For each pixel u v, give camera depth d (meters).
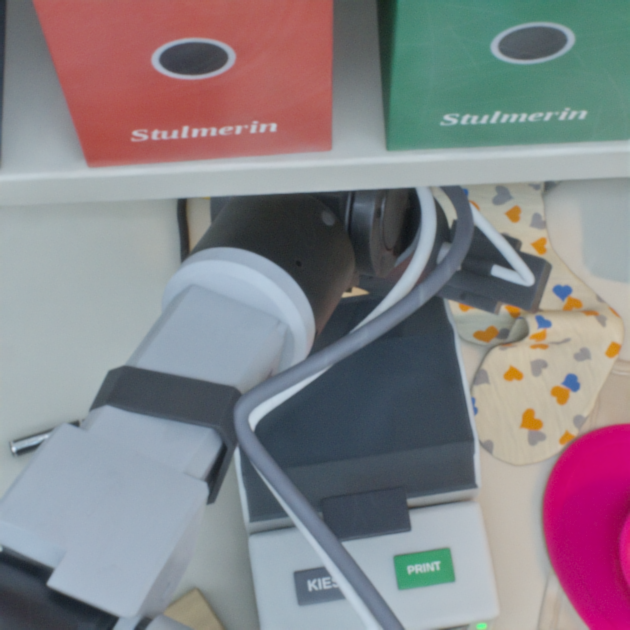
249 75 0.462
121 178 0.514
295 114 0.487
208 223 1.024
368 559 0.867
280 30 0.439
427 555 0.864
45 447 0.534
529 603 0.946
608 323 0.984
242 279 0.602
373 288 0.768
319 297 0.621
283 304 0.604
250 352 0.590
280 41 0.445
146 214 1.026
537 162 0.517
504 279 0.796
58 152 0.513
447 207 1.024
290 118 0.489
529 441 0.975
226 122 0.488
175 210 1.027
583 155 0.514
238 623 0.944
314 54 0.453
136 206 1.028
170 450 0.546
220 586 0.951
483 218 0.750
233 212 0.635
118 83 0.461
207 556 0.957
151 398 0.557
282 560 0.867
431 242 0.598
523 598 0.947
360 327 0.563
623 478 0.964
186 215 1.022
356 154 0.512
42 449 0.534
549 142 0.511
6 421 0.984
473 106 0.485
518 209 1.023
